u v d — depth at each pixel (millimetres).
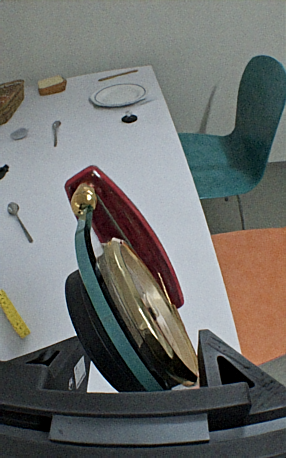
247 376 97
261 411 83
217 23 1129
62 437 62
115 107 939
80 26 1103
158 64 1276
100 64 1252
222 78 1343
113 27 1124
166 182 677
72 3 1016
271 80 899
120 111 917
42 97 1076
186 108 1460
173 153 746
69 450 56
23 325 452
